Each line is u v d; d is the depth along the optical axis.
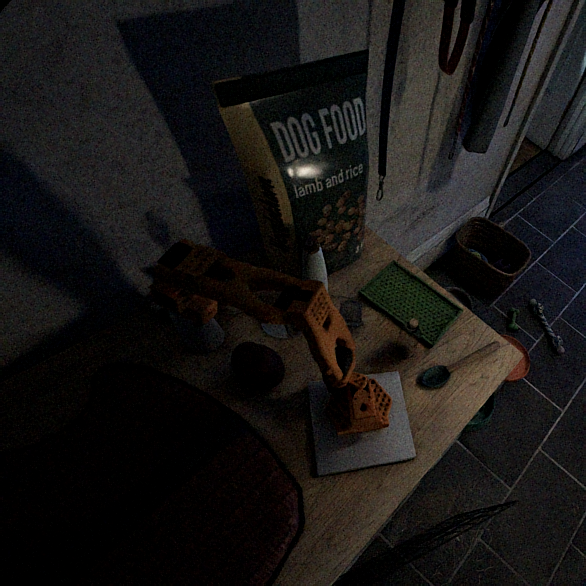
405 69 0.737
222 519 0.483
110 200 0.491
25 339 0.532
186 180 0.548
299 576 0.492
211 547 0.470
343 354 0.491
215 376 0.585
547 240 1.853
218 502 0.491
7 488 0.456
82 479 0.474
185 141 0.512
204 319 0.477
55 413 0.517
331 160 0.524
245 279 0.397
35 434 0.502
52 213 0.456
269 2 0.482
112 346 0.572
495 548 1.146
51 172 0.430
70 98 0.401
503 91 0.917
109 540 0.447
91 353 0.561
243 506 0.494
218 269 0.406
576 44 1.797
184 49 0.446
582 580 1.161
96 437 0.495
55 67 0.378
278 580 0.485
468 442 1.283
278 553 0.485
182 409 0.535
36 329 0.534
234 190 0.620
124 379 0.534
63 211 0.462
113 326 0.586
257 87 0.422
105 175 0.469
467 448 1.272
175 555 0.459
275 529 0.491
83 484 0.472
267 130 0.452
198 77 0.475
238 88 0.409
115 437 0.499
